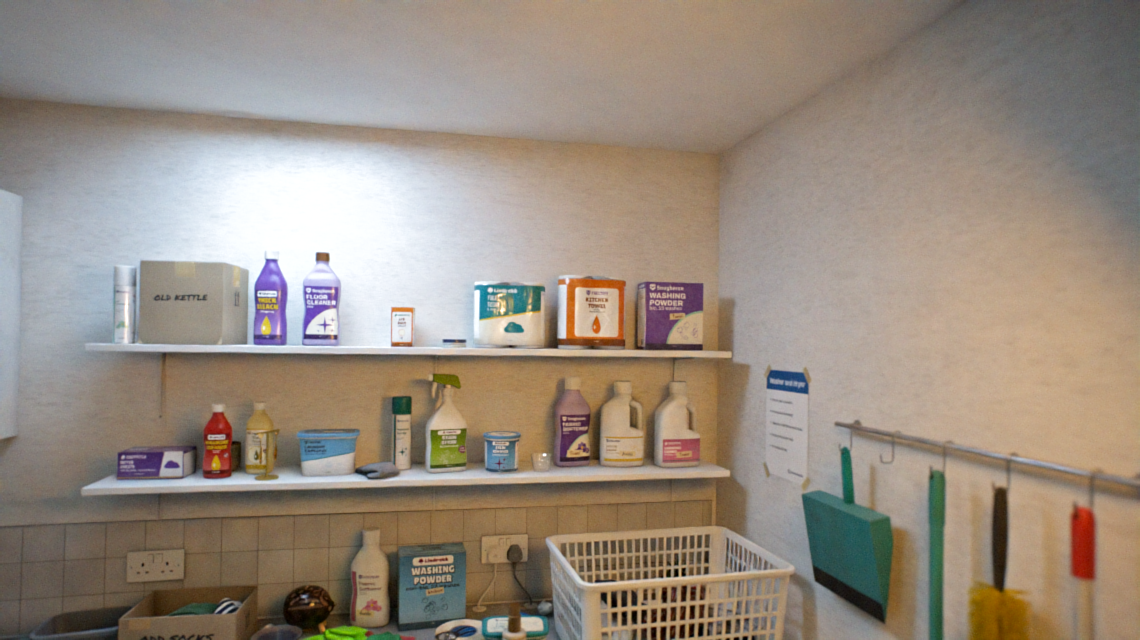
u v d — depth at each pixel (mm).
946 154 1263
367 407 1988
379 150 2001
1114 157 962
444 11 1285
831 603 1587
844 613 1539
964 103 1224
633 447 2003
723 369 2175
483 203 2064
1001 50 1150
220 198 1909
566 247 2117
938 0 1223
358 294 1986
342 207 1978
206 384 1898
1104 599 966
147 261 1692
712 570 2017
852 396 1524
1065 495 1023
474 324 1959
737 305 2087
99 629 1758
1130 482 895
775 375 1853
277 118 1926
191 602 1801
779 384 1832
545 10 1276
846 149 1561
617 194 2153
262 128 1934
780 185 1847
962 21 1234
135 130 1866
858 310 1508
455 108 1825
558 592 1853
